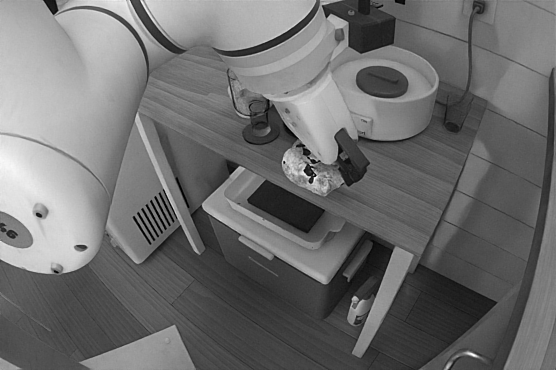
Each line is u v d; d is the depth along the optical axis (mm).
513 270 960
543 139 659
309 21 251
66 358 587
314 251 948
